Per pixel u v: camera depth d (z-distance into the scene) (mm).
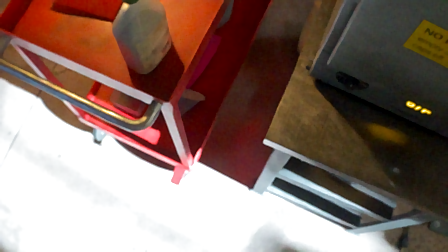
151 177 1574
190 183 1572
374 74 674
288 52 1751
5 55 1712
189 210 1542
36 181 1550
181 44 863
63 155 1587
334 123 817
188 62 851
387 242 1523
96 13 873
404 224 1092
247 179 1584
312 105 827
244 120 1654
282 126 812
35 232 1489
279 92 1695
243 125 1648
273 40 1766
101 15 872
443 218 782
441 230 1529
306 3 1831
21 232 1485
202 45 825
